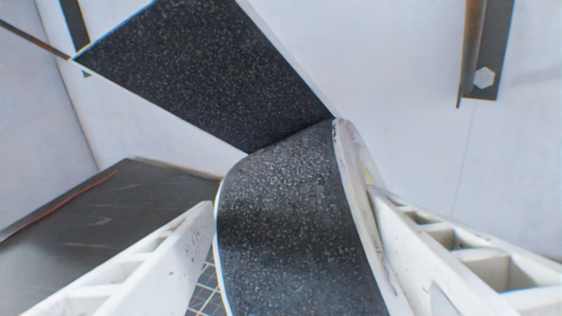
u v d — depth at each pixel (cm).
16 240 38.5
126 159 55.6
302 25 31.3
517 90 24.9
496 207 30.2
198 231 10.0
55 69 57.4
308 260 10.0
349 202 10.1
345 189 10.3
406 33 27.1
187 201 42.9
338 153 11.3
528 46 23.1
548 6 21.3
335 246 9.7
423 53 27.2
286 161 12.2
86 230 39.3
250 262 10.8
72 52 53.3
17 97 52.6
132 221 40.1
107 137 60.5
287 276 10.2
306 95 14.0
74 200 45.6
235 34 10.1
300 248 10.2
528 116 25.3
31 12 51.8
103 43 9.1
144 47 9.7
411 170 33.0
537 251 30.1
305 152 12.1
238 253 11.1
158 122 50.2
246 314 10.6
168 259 7.5
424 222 8.1
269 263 10.5
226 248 11.4
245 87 12.5
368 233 9.8
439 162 31.1
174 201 43.2
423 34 26.5
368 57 29.7
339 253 9.6
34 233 39.5
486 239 6.1
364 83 31.1
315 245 10.0
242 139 16.1
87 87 56.0
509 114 26.0
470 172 30.0
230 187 13.0
